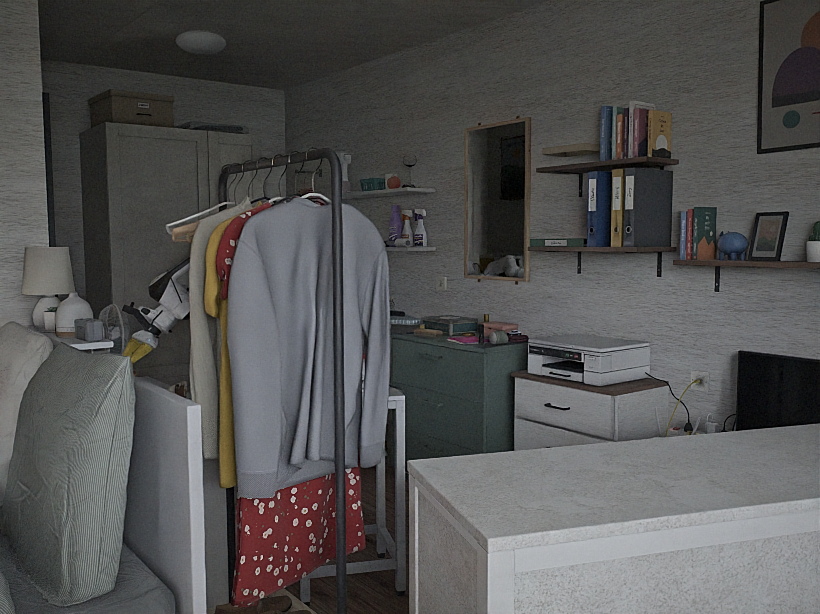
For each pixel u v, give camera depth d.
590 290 3.567
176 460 1.637
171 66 5.009
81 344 2.392
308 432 1.877
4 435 2.167
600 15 3.432
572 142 3.602
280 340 1.822
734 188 2.972
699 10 3.047
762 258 2.770
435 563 1.450
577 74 3.556
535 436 3.387
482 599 1.203
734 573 1.316
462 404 3.681
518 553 1.191
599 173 3.178
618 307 3.445
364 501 3.810
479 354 3.562
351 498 2.141
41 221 2.927
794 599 1.360
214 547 2.421
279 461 1.843
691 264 2.929
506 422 3.655
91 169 4.756
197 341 1.911
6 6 2.806
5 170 2.841
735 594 1.321
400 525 2.766
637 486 1.421
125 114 4.592
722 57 2.981
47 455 1.664
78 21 3.979
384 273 2.035
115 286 4.561
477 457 1.615
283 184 5.864
